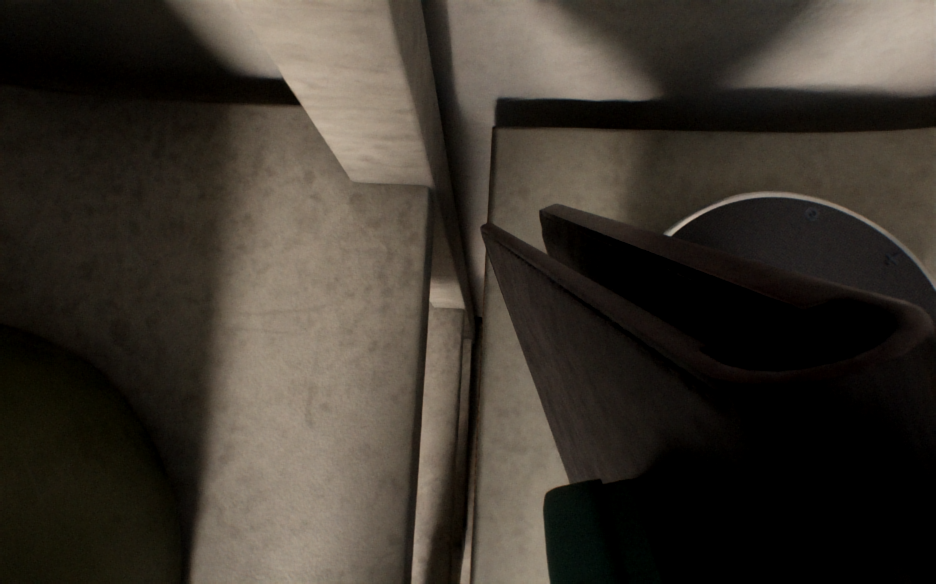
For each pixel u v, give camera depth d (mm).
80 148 238
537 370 120
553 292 75
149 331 227
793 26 197
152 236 232
